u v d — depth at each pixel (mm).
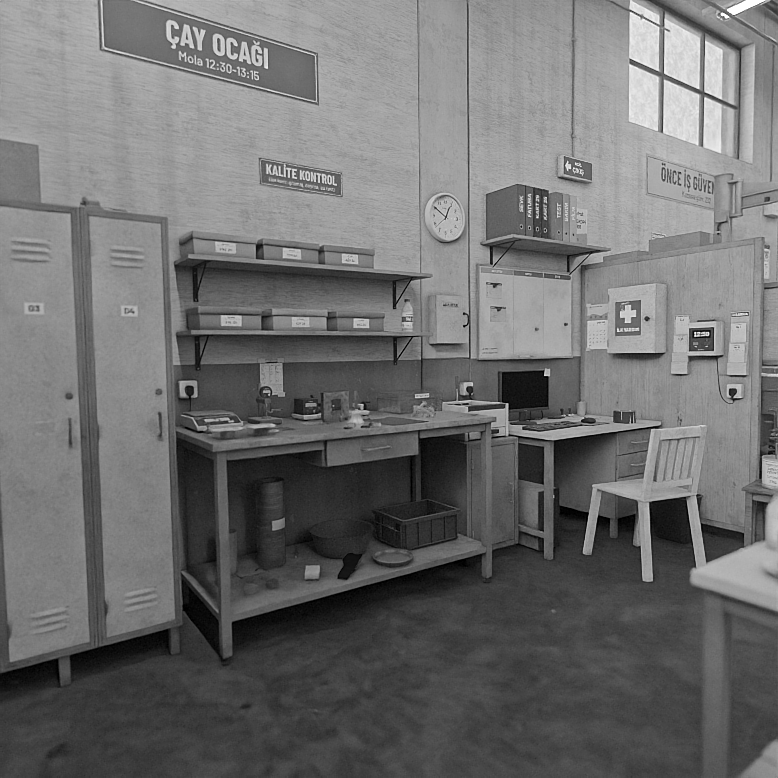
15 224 2072
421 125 3635
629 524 4189
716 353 3626
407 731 1930
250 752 1839
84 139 2608
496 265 4009
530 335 4230
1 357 2064
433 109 3682
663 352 3976
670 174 5157
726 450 3695
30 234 2098
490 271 3986
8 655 2112
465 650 2450
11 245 2067
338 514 3415
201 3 2867
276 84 3096
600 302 4403
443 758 1799
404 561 2860
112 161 2675
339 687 2191
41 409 2139
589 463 4002
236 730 1948
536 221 3820
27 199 2187
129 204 2722
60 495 2184
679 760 1775
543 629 2625
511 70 4042
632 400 4220
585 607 2844
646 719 1975
